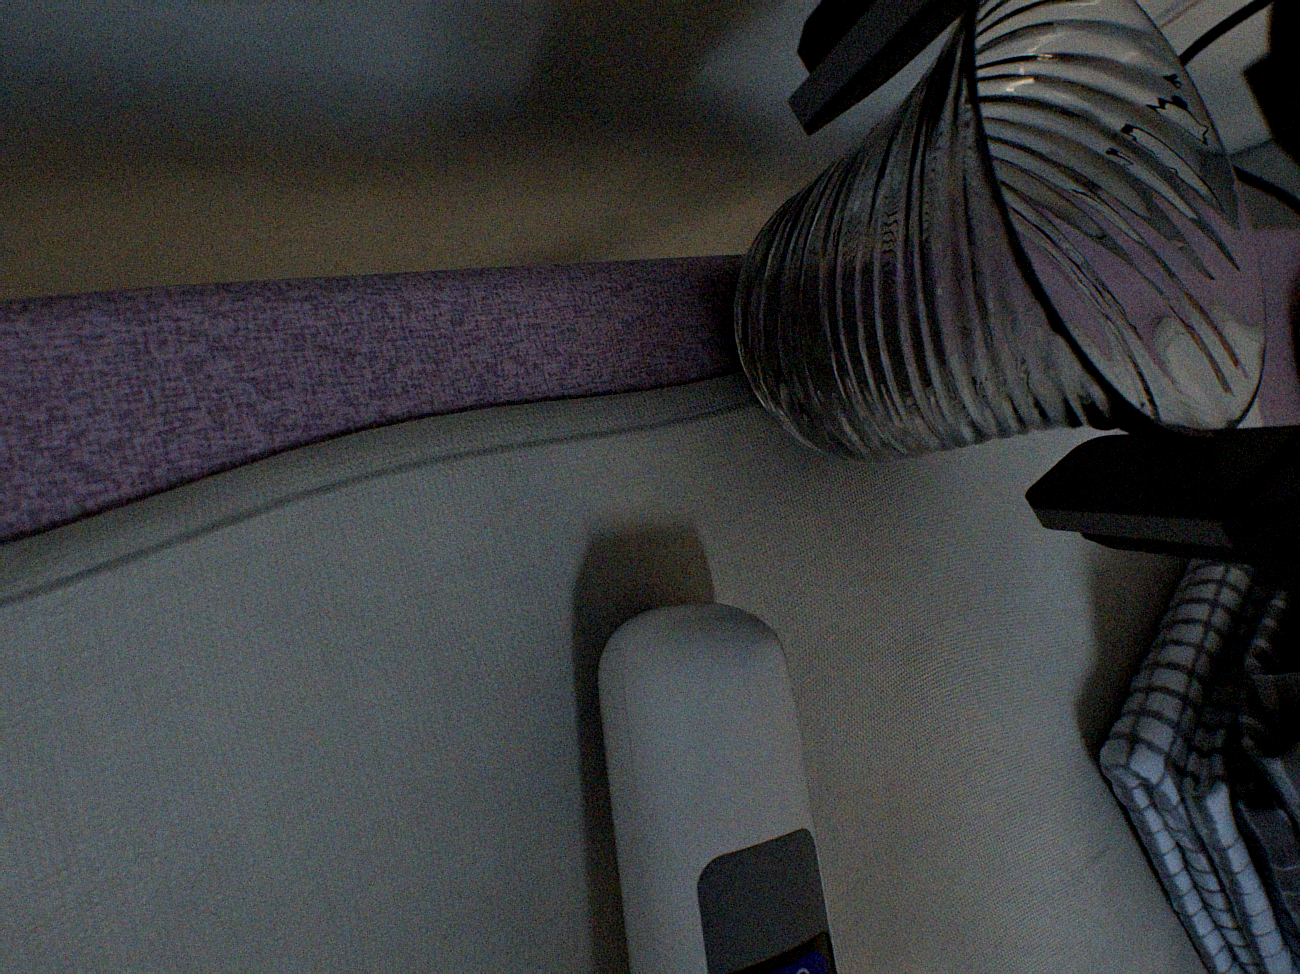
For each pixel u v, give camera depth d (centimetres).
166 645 10.8
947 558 21.0
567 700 14.2
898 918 18.2
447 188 34.1
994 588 22.0
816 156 41.8
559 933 13.5
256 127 25.8
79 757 10.1
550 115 30.0
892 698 19.0
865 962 17.4
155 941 10.3
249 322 12.1
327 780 11.8
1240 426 33.4
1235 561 10.8
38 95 21.6
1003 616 22.1
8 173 24.7
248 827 11.1
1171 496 10.9
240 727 11.2
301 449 12.1
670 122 33.3
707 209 45.9
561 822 13.8
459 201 35.7
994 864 20.4
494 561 13.7
